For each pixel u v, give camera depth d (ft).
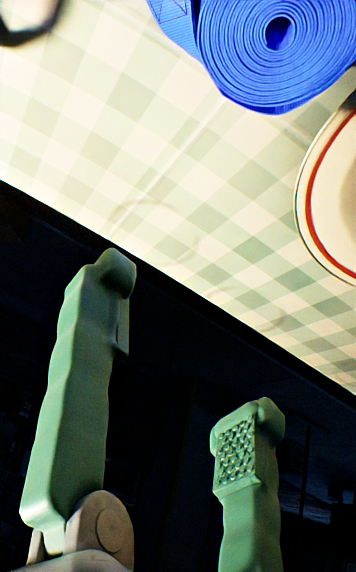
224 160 0.724
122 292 0.453
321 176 0.579
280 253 0.845
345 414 6.298
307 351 1.111
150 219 0.980
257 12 0.421
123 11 0.580
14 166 1.050
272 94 0.495
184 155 0.765
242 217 0.819
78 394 0.340
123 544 0.266
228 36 0.477
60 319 0.458
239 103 0.535
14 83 0.811
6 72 0.795
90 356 0.377
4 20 0.690
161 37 0.587
